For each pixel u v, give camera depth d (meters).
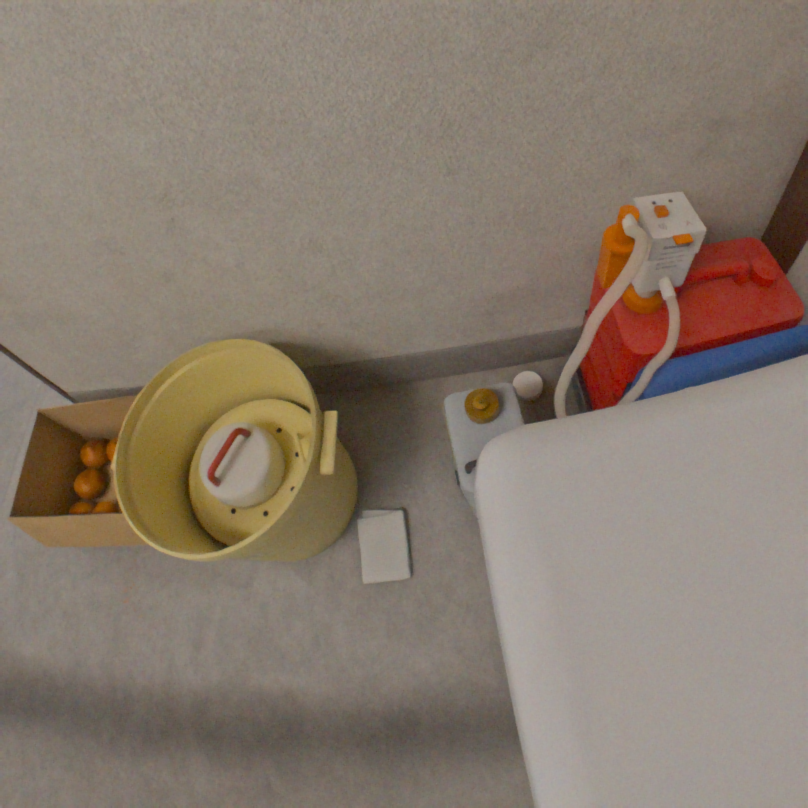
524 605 0.080
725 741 0.058
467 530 0.803
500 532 0.091
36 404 0.895
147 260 0.604
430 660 0.638
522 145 0.610
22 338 0.654
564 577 0.082
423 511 0.825
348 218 0.639
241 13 0.401
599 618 0.076
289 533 0.584
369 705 0.576
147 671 0.551
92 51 0.372
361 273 0.729
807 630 0.070
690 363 0.643
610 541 0.087
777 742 0.056
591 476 0.097
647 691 0.066
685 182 0.723
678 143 0.659
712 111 0.625
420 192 0.634
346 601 0.699
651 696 0.065
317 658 0.623
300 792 0.459
